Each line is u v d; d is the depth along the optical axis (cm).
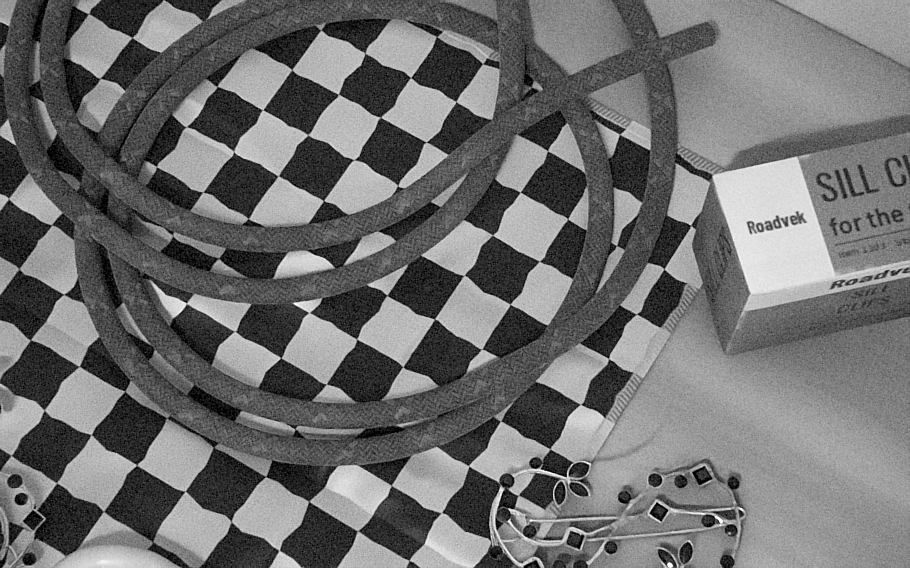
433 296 73.7
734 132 76.2
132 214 75.2
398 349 72.9
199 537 70.6
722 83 76.9
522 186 75.3
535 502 70.9
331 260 74.4
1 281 74.3
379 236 74.7
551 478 71.2
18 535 70.6
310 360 72.9
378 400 72.2
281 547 70.3
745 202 68.1
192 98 77.0
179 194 75.5
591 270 73.1
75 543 70.6
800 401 72.2
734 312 69.6
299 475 71.3
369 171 75.7
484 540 70.4
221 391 71.6
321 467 71.4
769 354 72.9
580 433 71.8
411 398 71.1
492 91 76.9
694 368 72.8
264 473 71.4
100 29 78.1
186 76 76.3
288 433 71.9
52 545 70.5
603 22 78.0
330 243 74.1
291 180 75.6
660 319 73.3
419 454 71.6
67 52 77.8
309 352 73.0
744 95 76.7
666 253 74.3
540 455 71.5
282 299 73.2
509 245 74.5
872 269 67.3
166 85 76.2
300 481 71.2
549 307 73.6
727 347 71.9
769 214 67.9
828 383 72.5
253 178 75.7
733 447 71.7
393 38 77.7
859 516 70.7
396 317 73.5
